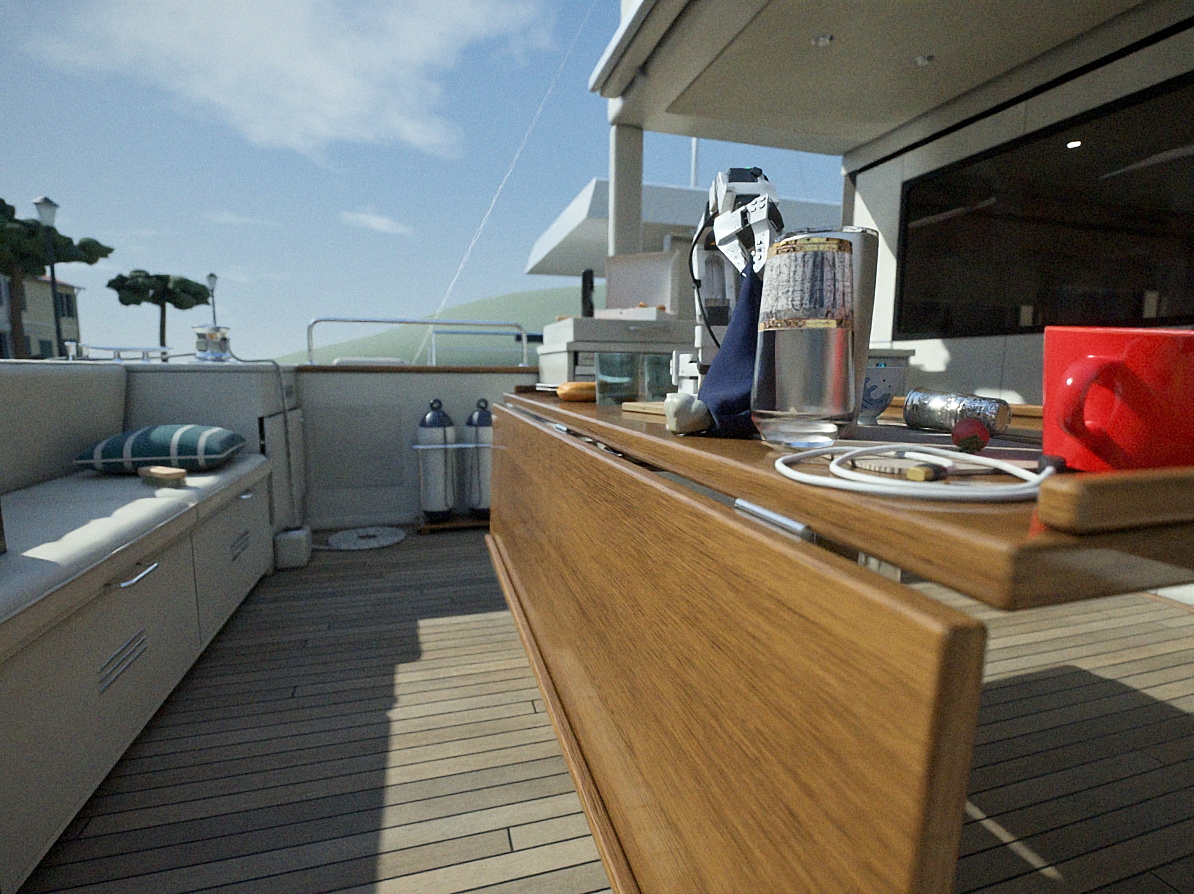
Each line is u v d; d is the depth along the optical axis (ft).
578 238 19.481
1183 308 14.192
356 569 7.390
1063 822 3.269
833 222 19.130
